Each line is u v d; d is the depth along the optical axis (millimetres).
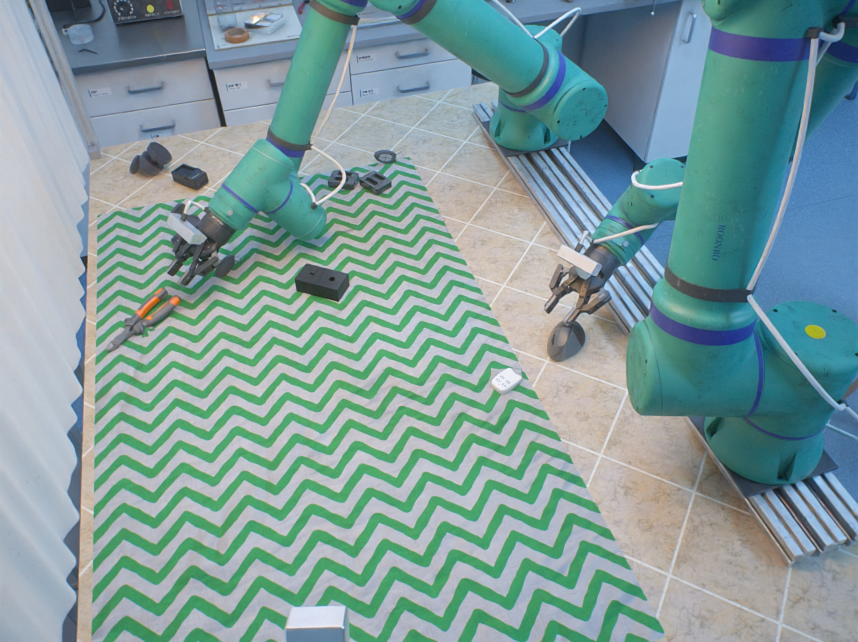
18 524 1042
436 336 1598
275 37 2450
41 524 1134
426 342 1585
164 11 2547
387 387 1498
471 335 1598
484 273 1743
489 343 1581
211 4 2608
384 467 1362
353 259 1784
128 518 1294
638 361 1191
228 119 2526
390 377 1516
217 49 2394
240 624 1159
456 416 1443
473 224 1877
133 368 1543
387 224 1880
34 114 1692
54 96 1917
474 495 1318
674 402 1149
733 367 1122
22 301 1296
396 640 1138
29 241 1435
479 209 1922
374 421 1437
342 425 1431
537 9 2596
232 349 1578
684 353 1111
